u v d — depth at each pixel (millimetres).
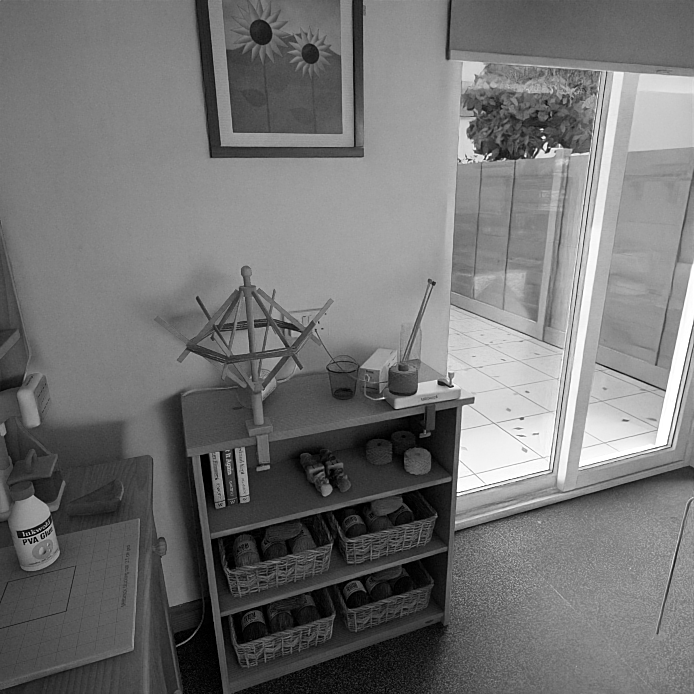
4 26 1107
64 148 1212
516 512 2302
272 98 1329
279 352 1061
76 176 1238
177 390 1488
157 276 1373
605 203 1956
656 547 2080
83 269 1305
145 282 1367
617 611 1777
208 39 1231
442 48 1456
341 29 1338
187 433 1234
